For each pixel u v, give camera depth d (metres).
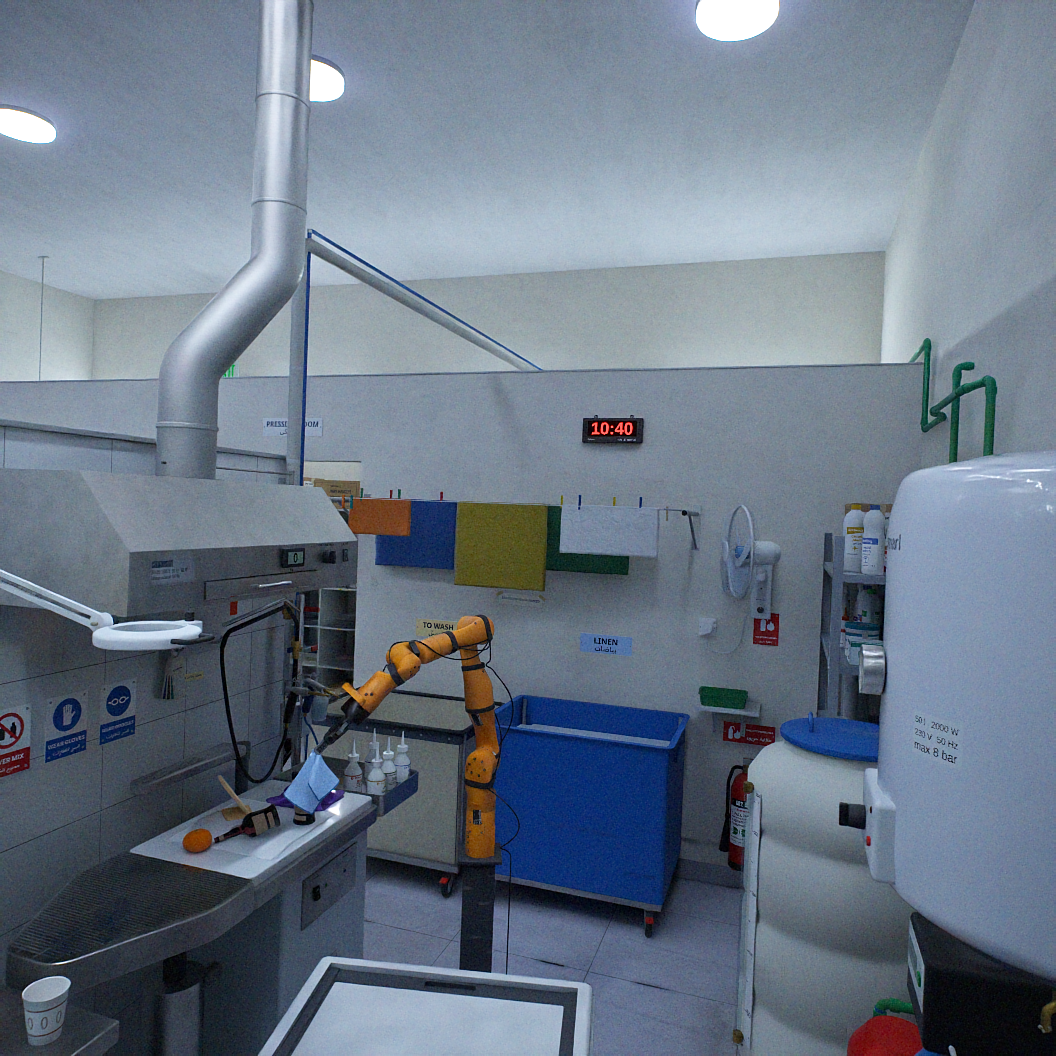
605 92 3.611
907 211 4.485
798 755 2.425
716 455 3.932
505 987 1.499
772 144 4.050
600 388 4.119
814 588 3.787
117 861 1.920
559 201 4.903
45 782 1.935
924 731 0.902
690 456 3.972
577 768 3.495
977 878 0.839
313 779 2.115
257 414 4.797
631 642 4.066
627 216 5.107
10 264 6.731
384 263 6.301
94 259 6.494
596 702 4.128
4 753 1.826
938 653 0.888
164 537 1.722
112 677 2.116
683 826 3.986
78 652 2.011
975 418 2.590
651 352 6.088
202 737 2.455
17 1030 1.375
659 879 3.381
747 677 3.886
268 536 2.060
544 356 6.363
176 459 2.037
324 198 5.000
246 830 2.052
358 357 6.904
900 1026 1.849
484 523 4.093
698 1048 2.716
